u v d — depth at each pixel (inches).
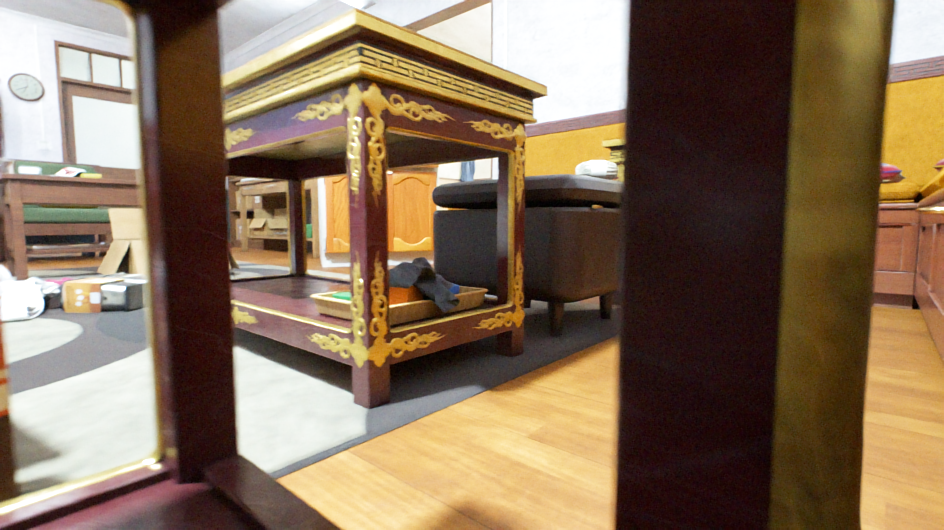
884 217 65.01
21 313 56.43
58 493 12.25
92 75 238.29
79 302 61.83
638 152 4.04
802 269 3.28
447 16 163.74
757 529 3.63
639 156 4.04
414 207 135.10
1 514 11.39
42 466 22.69
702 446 3.85
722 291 3.68
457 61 31.91
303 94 31.49
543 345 45.03
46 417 28.45
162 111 12.42
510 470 22.84
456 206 53.48
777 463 3.45
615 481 4.40
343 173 56.87
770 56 3.37
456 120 34.06
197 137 13.09
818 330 3.25
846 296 3.14
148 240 13.45
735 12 3.50
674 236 3.89
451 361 39.86
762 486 3.58
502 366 38.43
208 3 12.85
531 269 45.80
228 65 272.88
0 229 152.90
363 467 23.15
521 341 41.89
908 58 85.54
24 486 20.96
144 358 40.92
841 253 3.14
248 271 115.89
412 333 31.93
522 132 40.13
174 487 13.11
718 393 3.75
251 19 221.68
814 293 3.25
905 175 83.61
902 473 22.50
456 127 34.10
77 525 11.46
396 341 30.86
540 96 40.23
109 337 48.54
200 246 13.30
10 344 45.78
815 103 3.17
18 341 46.95
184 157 12.87
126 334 49.85
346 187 128.40
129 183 106.26
